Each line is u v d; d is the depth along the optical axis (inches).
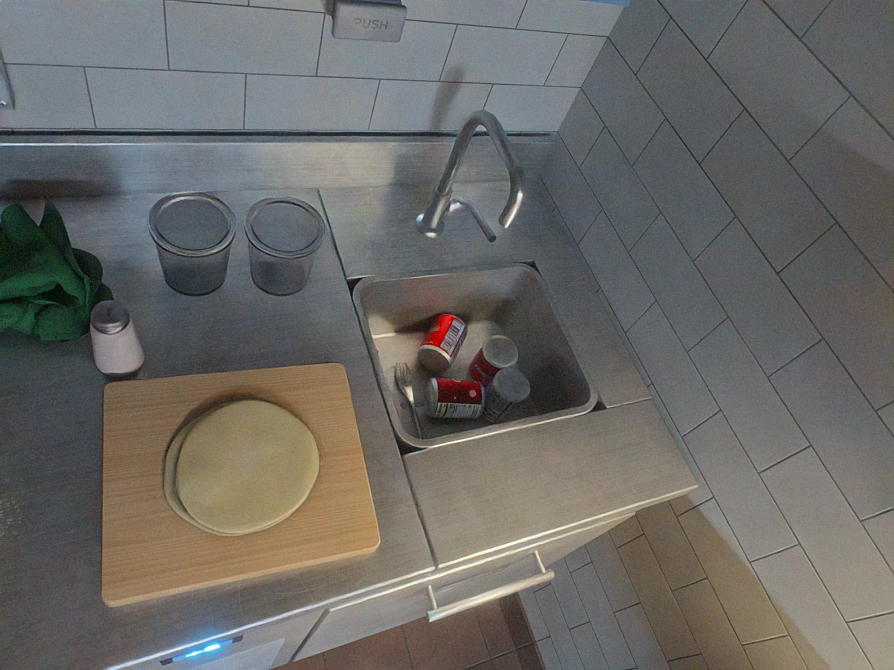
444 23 36.16
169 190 38.31
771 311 32.58
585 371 40.15
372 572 29.59
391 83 38.50
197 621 26.46
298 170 40.40
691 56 35.19
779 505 33.59
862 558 29.78
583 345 41.37
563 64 41.81
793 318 31.50
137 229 36.35
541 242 45.75
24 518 26.71
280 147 38.33
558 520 33.86
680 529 40.58
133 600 25.79
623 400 39.77
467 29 37.02
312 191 41.99
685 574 40.67
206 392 31.30
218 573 26.98
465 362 46.20
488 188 47.38
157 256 35.74
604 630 49.64
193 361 32.85
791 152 30.51
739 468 35.69
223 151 37.18
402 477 32.64
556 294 43.26
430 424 42.51
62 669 24.28
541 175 49.80
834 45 28.04
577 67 42.45
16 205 32.37
